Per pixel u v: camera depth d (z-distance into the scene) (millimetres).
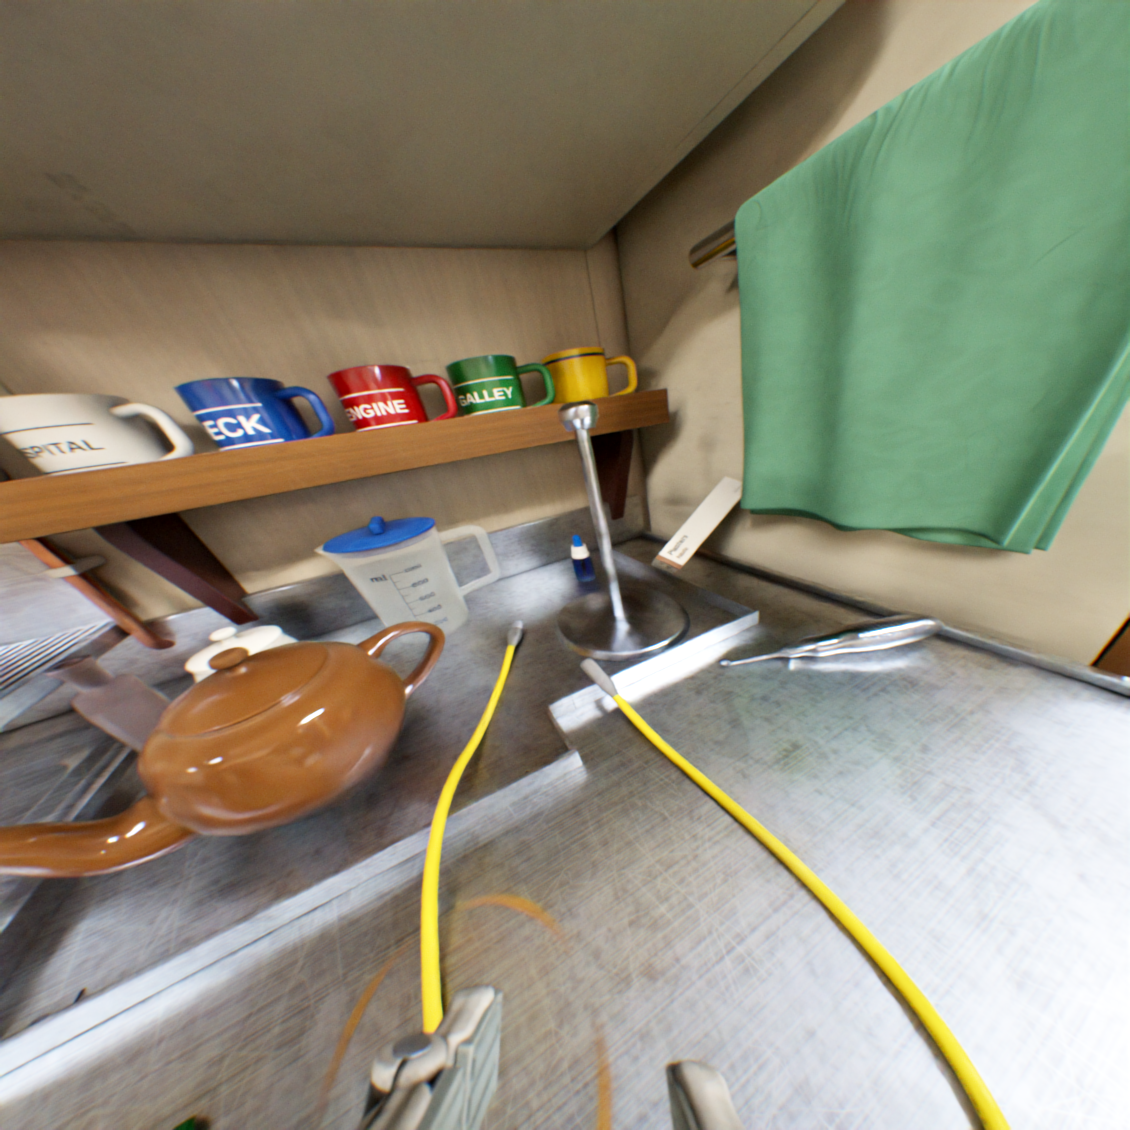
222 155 232
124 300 311
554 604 452
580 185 320
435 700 318
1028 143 150
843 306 221
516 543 542
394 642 424
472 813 207
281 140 229
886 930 146
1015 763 198
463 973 153
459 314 418
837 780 204
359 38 179
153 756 185
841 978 137
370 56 188
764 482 322
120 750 315
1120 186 143
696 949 150
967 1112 109
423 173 276
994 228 166
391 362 408
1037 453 190
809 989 135
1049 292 167
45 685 286
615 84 227
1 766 320
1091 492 223
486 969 153
